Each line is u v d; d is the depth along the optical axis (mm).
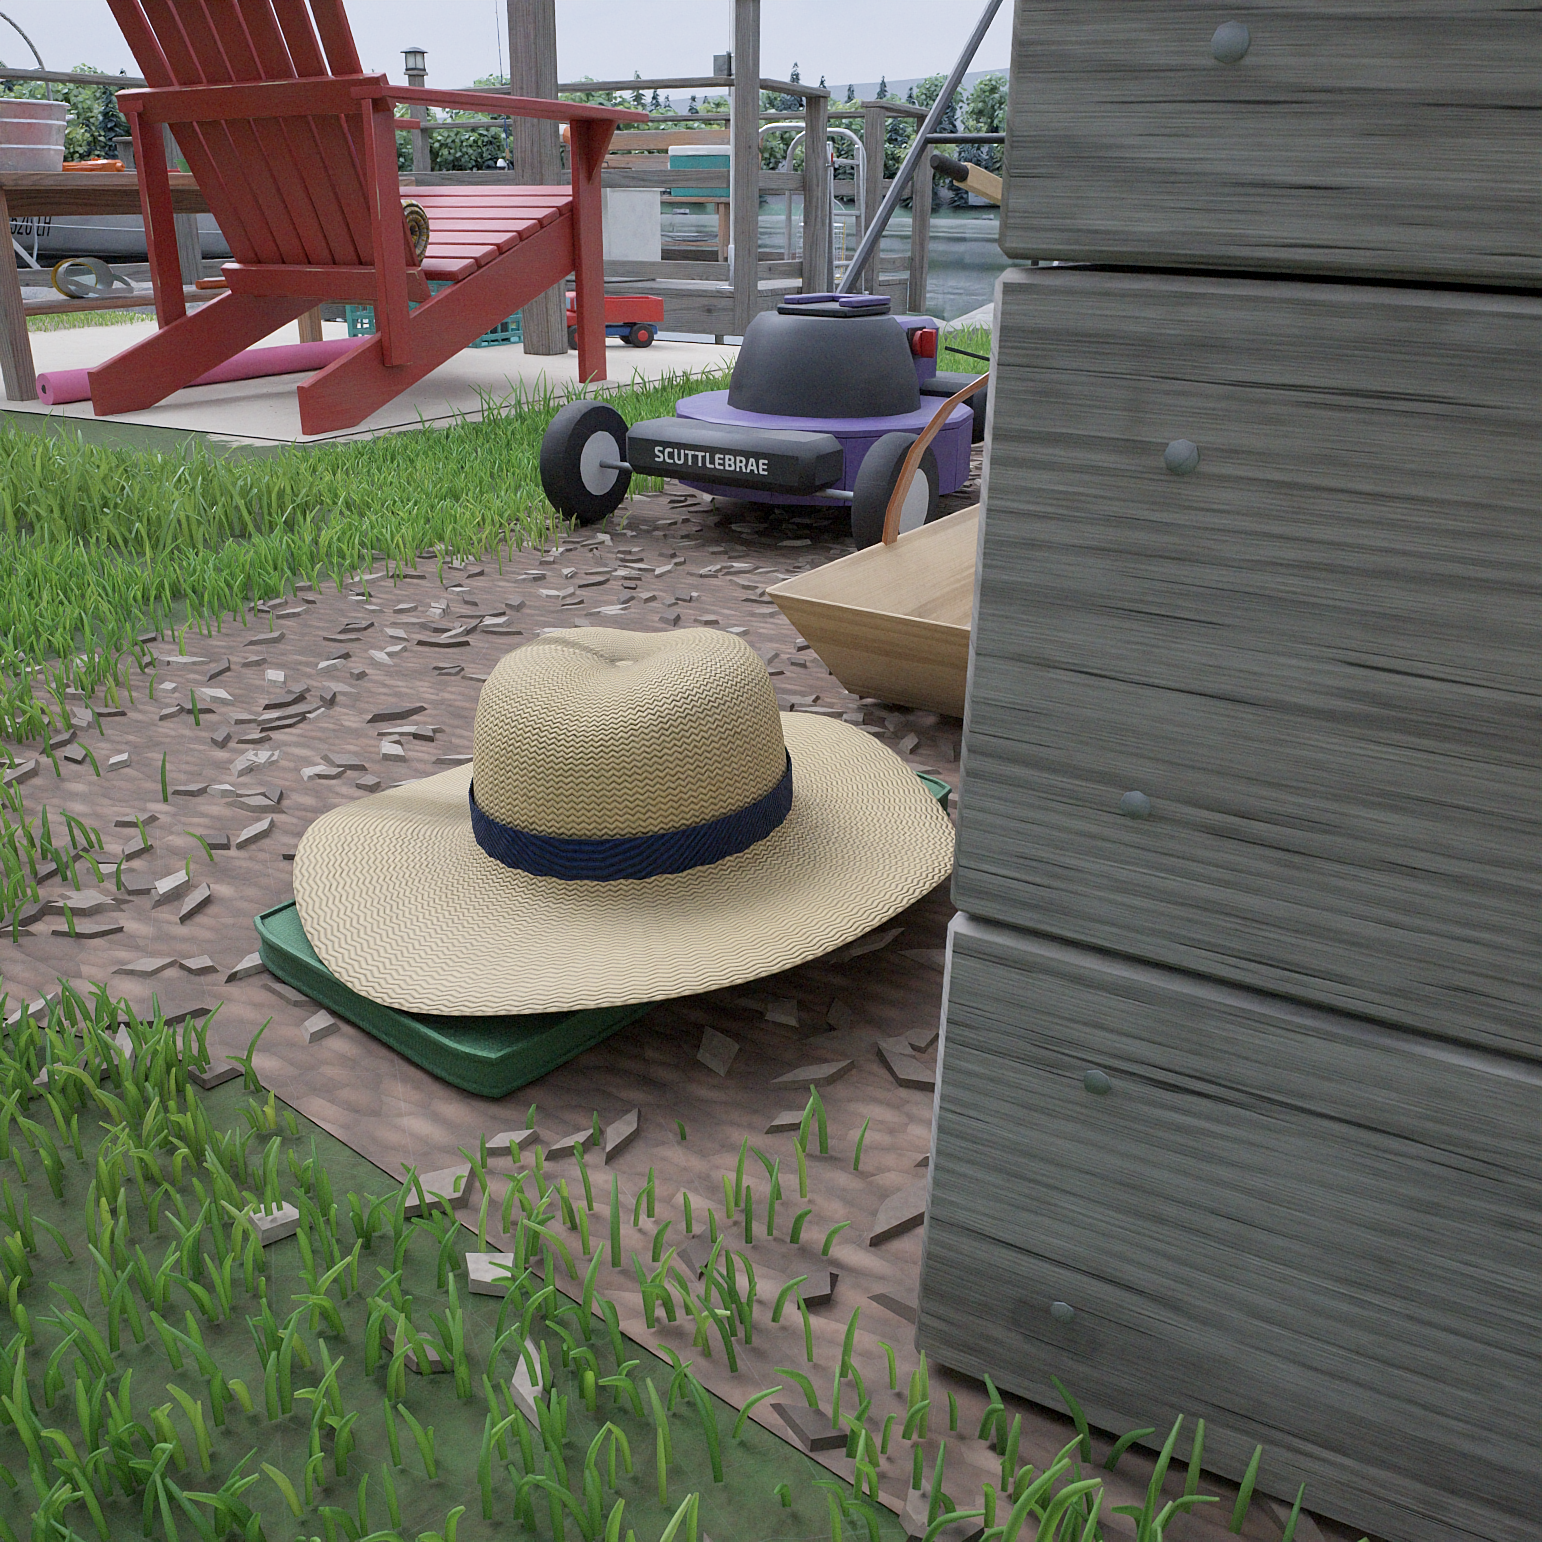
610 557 1493
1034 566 331
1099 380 307
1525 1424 347
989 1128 400
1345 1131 344
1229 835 331
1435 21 251
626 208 6903
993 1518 392
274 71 2268
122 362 2476
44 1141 525
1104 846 349
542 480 1584
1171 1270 386
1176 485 307
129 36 2335
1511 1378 345
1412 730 301
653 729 651
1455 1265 341
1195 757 328
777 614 1291
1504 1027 314
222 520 1552
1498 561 280
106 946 700
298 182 2430
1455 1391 354
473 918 661
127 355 2483
